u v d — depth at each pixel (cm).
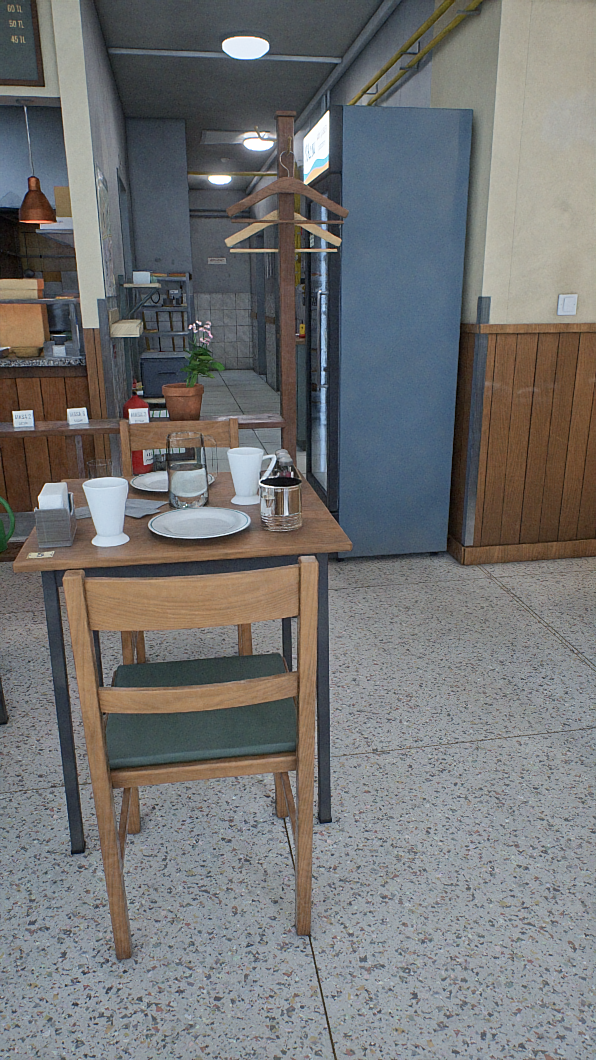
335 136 294.1
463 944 147.3
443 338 327.2
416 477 345.8
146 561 148.6
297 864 141.1
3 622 293.3
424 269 316.3
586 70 291.1
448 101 335.9
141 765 132.1
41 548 152.6
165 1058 125.8
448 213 310.7
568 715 226.2
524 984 138.7
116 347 414.7
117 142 541.2
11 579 337.4
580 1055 125.8
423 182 305.1
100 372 371.8
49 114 634.6
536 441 337.5
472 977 140.2
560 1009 133.8
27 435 260.2
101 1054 126.6
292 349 273.4
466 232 324.5
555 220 307.5
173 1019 132.6
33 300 360.4
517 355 323.1
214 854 171.4
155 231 705.9
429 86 358.3
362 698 236.6
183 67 525.3
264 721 142.8
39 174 647.5
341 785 195.0
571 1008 134.0
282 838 176.2
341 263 310.1
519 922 152.3
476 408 326.9
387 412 333.5
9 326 403.7
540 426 335.5
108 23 438.4
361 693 239.5
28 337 406.4
